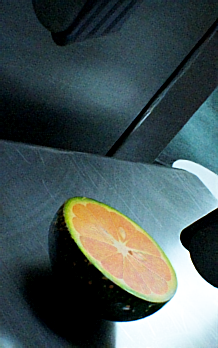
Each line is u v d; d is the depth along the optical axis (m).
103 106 0.498
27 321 0.305
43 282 0.331
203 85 0.549
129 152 0.558
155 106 0.536
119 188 0.446
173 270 0.346
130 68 0.486
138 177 0.474
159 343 0.352
